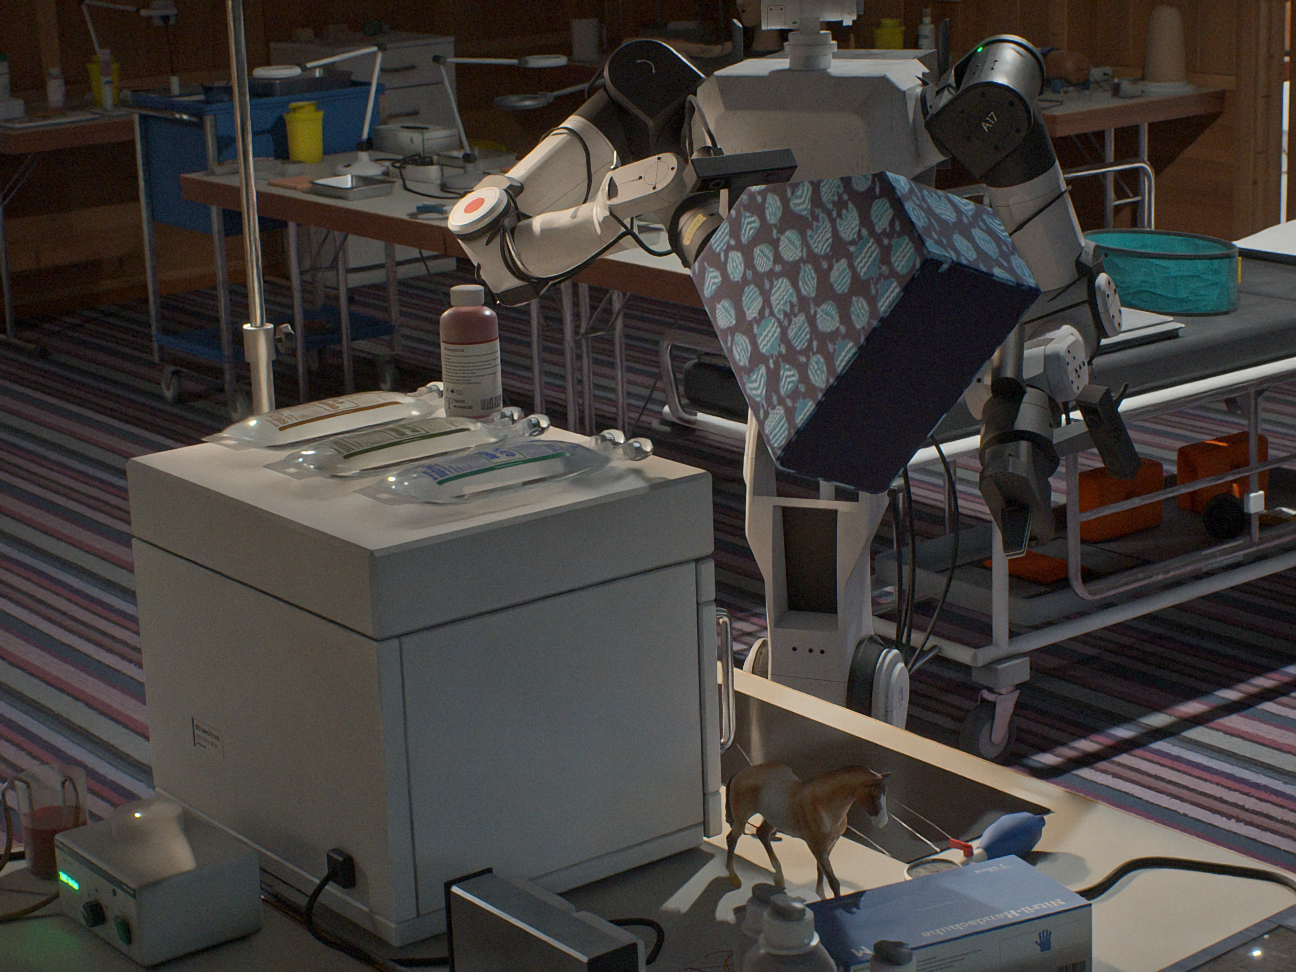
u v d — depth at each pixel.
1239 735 4.906
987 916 2.260
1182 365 4.845
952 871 2.354
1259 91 8.154
